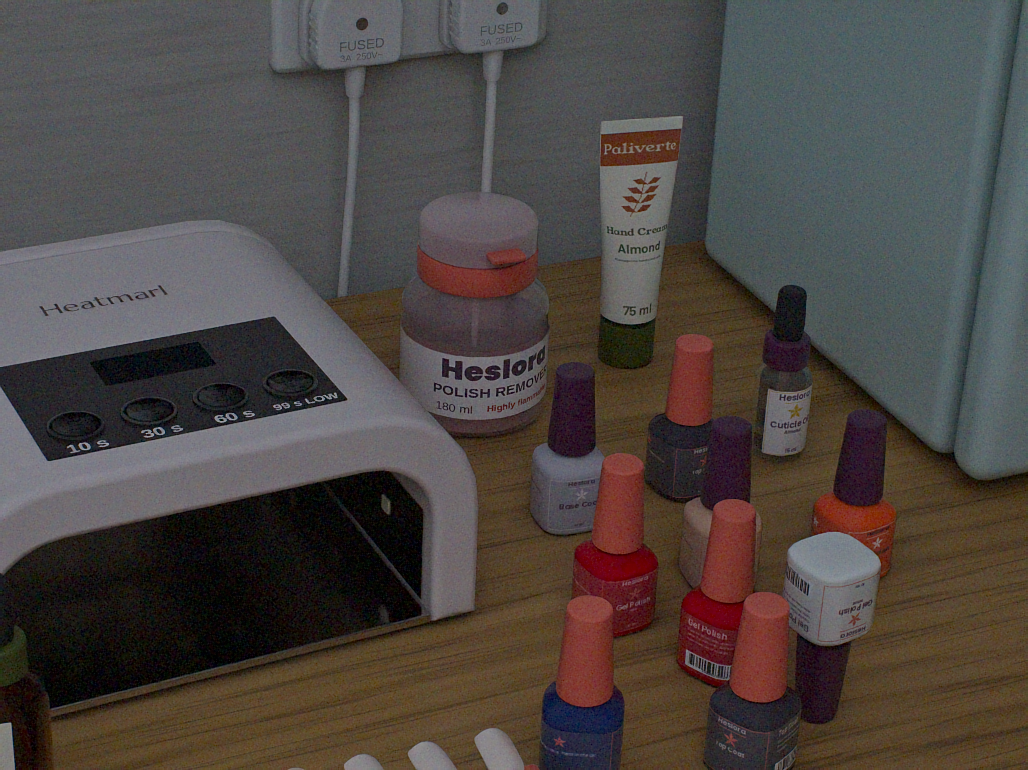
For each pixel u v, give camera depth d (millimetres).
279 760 846
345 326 951
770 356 1030
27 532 812
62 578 929
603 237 1096
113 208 1128
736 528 870
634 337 1114
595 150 1229
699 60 1230
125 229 1136
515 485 1023
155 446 835
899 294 1049
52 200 1113
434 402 1050
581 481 976
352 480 968
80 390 867
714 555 878
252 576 937
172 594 923
